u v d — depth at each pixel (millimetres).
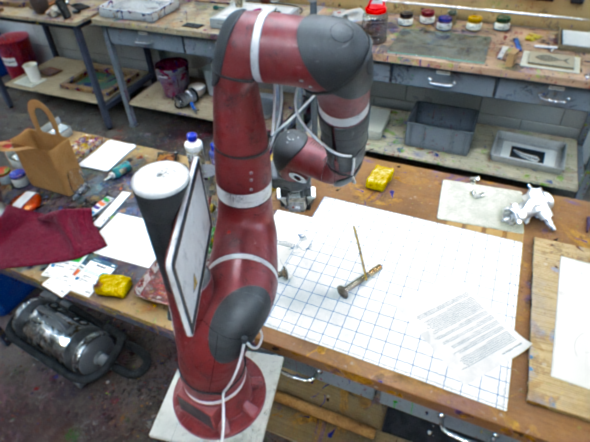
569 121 2997
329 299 1305
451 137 2870
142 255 1635
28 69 3918
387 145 3043
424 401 1089
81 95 3770
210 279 808
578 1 2516
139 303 1478
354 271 1378
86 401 2034
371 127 3103
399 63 2543
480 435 1160
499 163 2845
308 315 1267
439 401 1073
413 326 1226
